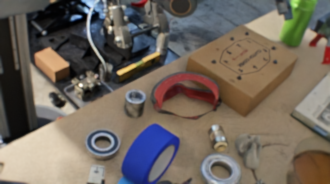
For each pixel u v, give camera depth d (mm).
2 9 953
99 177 657
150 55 2063
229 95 905
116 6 1610
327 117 912
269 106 944
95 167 672
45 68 1888
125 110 851
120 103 879
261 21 1258
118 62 2056
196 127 857
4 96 1379
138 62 2090
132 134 815
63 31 2210
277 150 837
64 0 2110
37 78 2207
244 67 939
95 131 784
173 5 1077
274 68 955
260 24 1241
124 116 851
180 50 2612
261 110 929
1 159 715
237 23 2996
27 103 1461
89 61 2016
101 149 751
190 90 938
